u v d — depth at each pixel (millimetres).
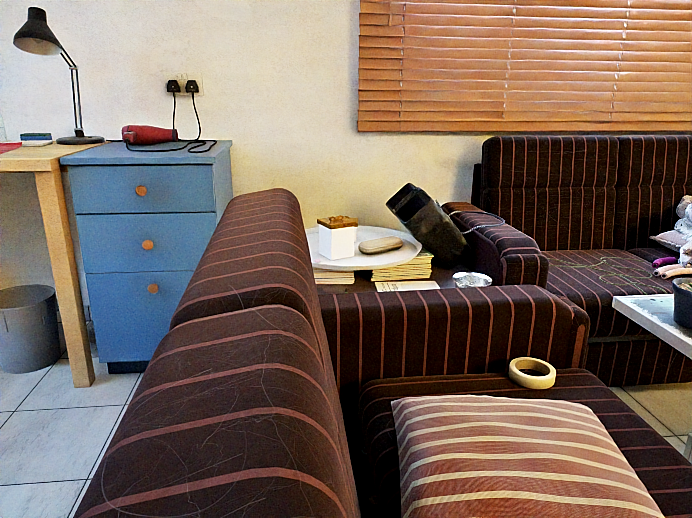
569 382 1153
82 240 1645
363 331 1174
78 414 1646
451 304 1201
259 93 2097
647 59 2167
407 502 720
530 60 2129
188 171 1615
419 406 899
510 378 1166
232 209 870
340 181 2250
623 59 2154
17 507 1278
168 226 1662
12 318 1794
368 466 1070
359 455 1102
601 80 2170
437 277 1730
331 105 2145
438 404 892
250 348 377
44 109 2023
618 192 2175
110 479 267
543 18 2081
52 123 2042
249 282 511
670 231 2072
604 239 2188
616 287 1689
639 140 2146
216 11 1984
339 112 2157
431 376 1173
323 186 2249
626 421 1015
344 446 665
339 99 2141
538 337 1234
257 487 243
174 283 1725
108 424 1598
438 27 2044
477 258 1785
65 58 1880
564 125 2223
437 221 1708
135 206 1630
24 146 1834
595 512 664
